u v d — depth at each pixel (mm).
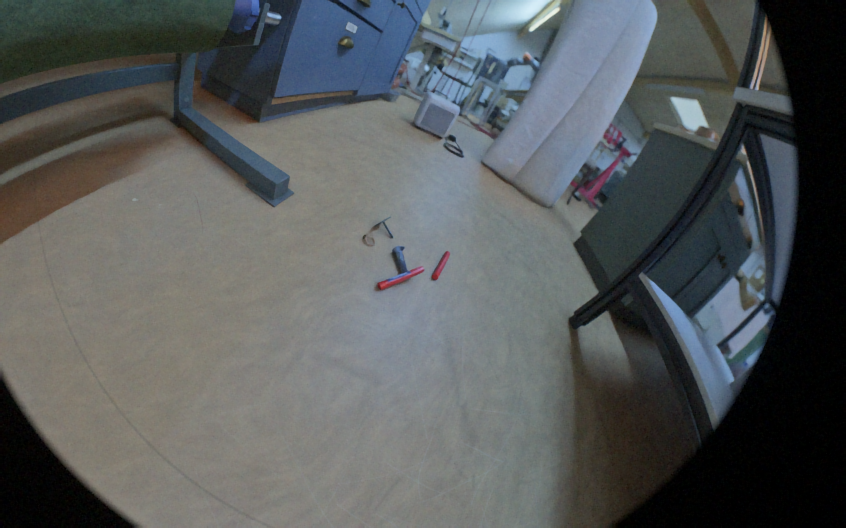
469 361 253
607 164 4349
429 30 1844
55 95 119
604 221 691
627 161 3991
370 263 360
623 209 600
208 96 614
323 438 126
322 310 259
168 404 87
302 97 688
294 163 509
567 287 507
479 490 82
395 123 1161
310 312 250
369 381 198
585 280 588
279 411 137
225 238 280
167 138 375
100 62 479
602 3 577
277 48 474
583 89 794
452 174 870
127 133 318
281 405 143
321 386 176
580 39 726
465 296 367
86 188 183
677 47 1074
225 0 171
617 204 646
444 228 531
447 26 2167
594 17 636
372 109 1225
